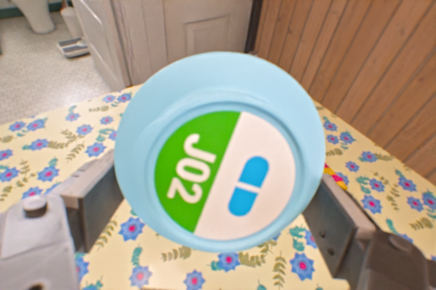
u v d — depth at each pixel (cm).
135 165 7.6
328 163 66.5
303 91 8.4
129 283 44.0
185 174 7.5
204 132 7.2
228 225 8.1
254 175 7.7
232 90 8.1
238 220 8.1
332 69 75.3
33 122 68.6
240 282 45.4
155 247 48.5
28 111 174.2
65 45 228.4
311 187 9.5
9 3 262.5
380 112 68.3
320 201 9.2
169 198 7.7
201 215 8.0
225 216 8.0
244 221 8.1
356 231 7.1
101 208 8.2
